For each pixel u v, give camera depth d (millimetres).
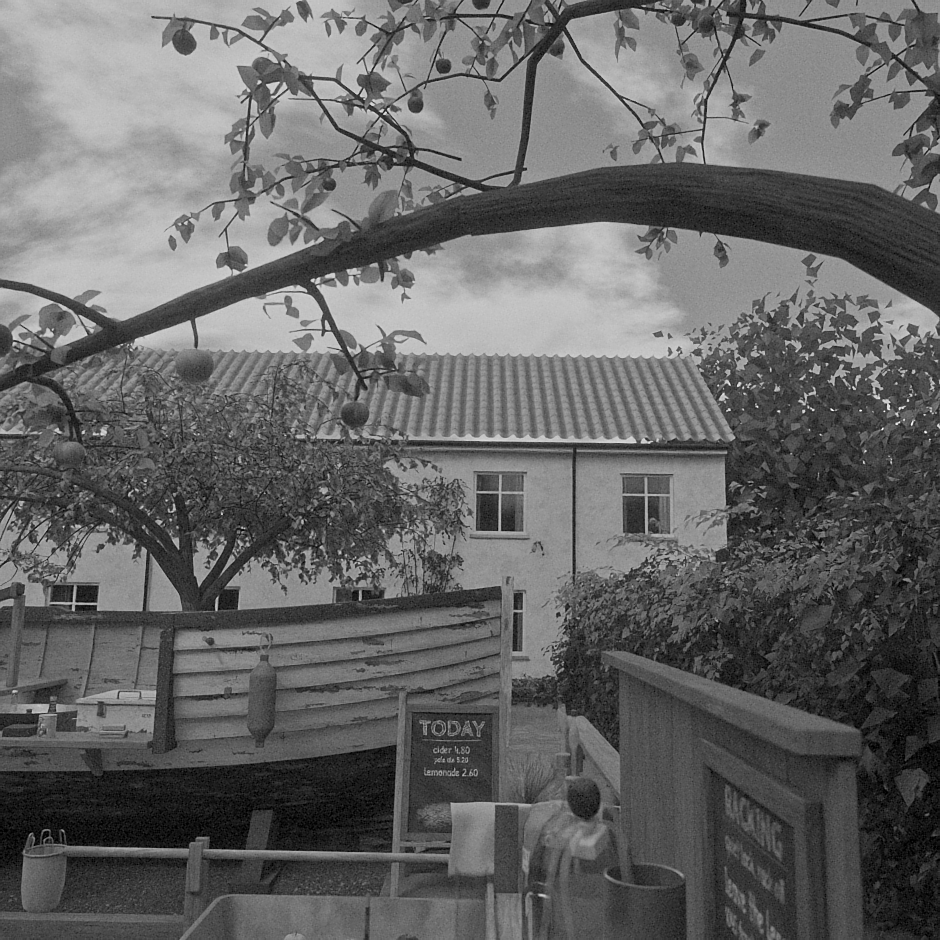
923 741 4147
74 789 4135
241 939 2574
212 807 4329
